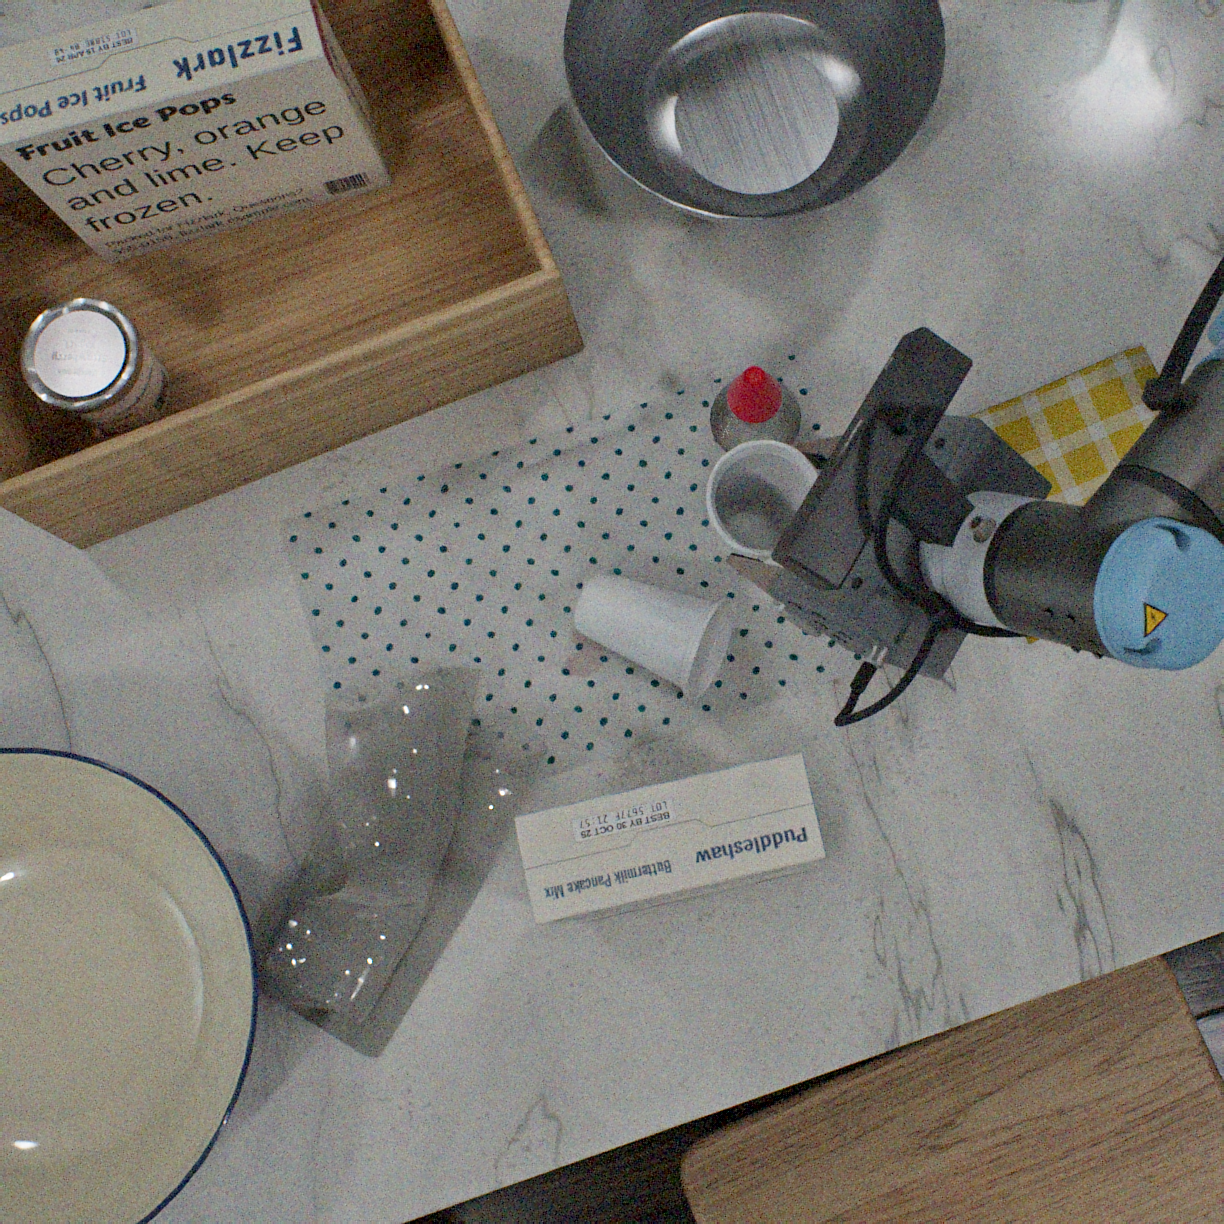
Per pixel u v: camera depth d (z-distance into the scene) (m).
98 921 1.006
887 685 1.046
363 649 1.051
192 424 0.952
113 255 1.086
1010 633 0.771
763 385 0.983
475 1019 1.005
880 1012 1.005
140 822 0.974
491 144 0.983
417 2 1.081
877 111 1.090
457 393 1.071
